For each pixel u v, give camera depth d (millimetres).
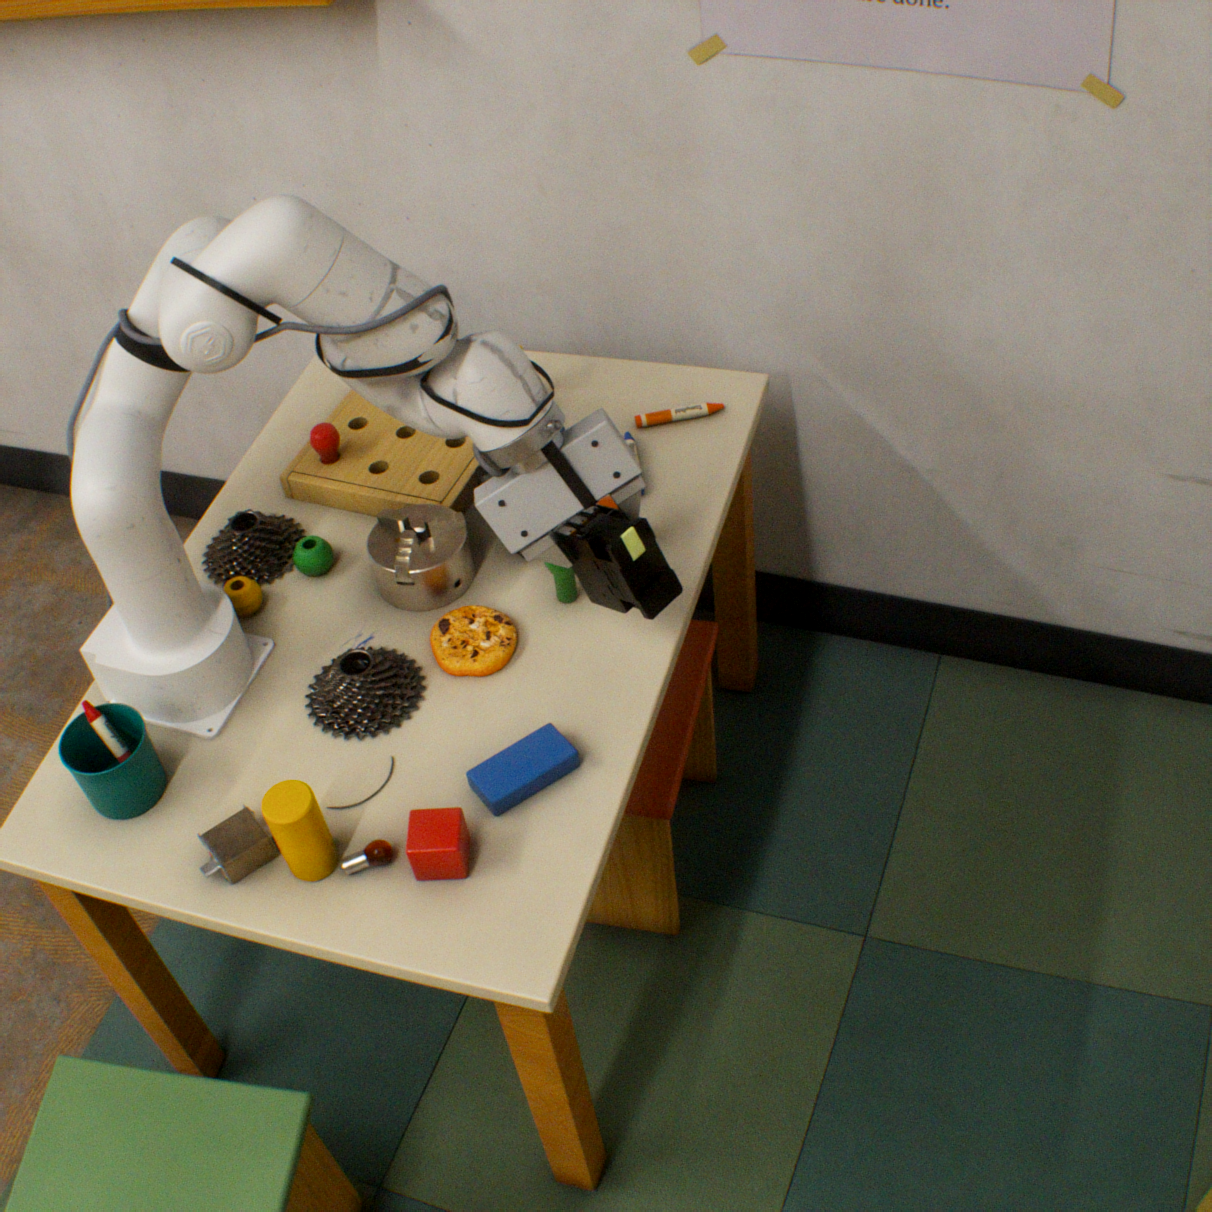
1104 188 1373
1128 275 1436
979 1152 1447
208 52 1630
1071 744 1818
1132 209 1378
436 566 1368
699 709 1738
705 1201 1447
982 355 1582
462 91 1562
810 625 2003
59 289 2036
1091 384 1554
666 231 1613
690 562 1414
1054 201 1407
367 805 1244
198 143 1743
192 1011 1532
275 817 1131
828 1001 1602
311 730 1311
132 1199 1216
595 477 1228
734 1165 1473
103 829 1251
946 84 1356
